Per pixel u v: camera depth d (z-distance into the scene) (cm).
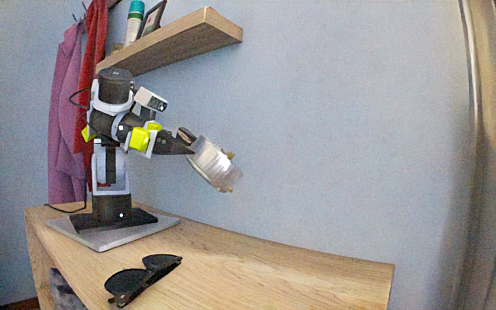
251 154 51.4
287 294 28.7
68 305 45.1
